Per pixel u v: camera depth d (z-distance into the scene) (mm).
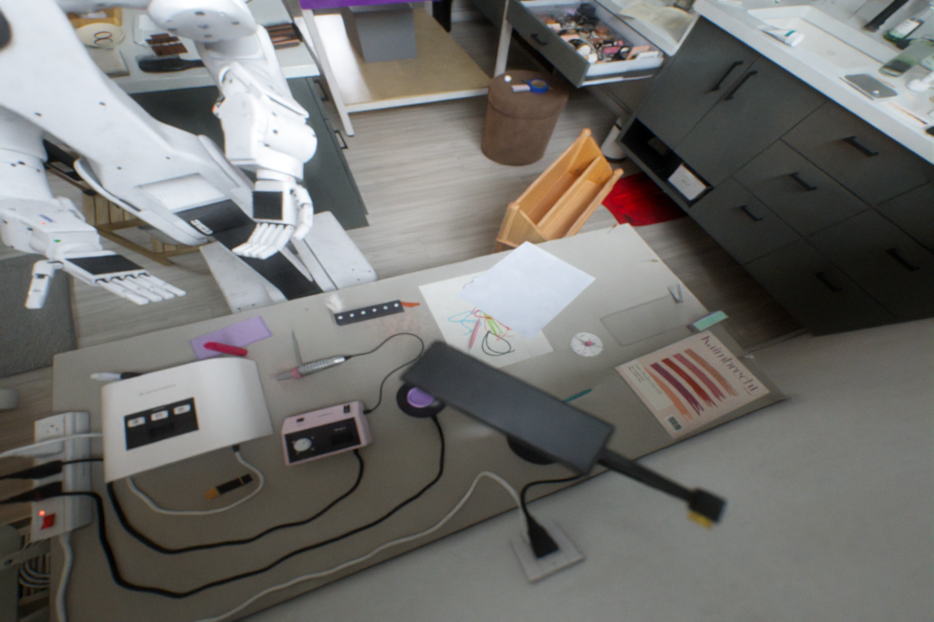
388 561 489
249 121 408
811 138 1041
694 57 1238
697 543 316
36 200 546
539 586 326
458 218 1744
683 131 1395
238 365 550
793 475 380
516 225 1107
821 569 245
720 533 320
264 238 498
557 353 662
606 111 2282
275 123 427
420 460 556
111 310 1378
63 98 391
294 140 457
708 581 267
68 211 542
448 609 335
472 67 2010
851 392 580
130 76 798
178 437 465
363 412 562
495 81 1600
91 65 375
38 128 539
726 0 1135
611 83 2187
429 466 553
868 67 985
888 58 1065
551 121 1673
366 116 2072
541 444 250
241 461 528
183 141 541
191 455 456
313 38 1427
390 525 511
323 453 500
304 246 1121
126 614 445
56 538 476
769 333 1558
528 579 343
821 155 1037
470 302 700
